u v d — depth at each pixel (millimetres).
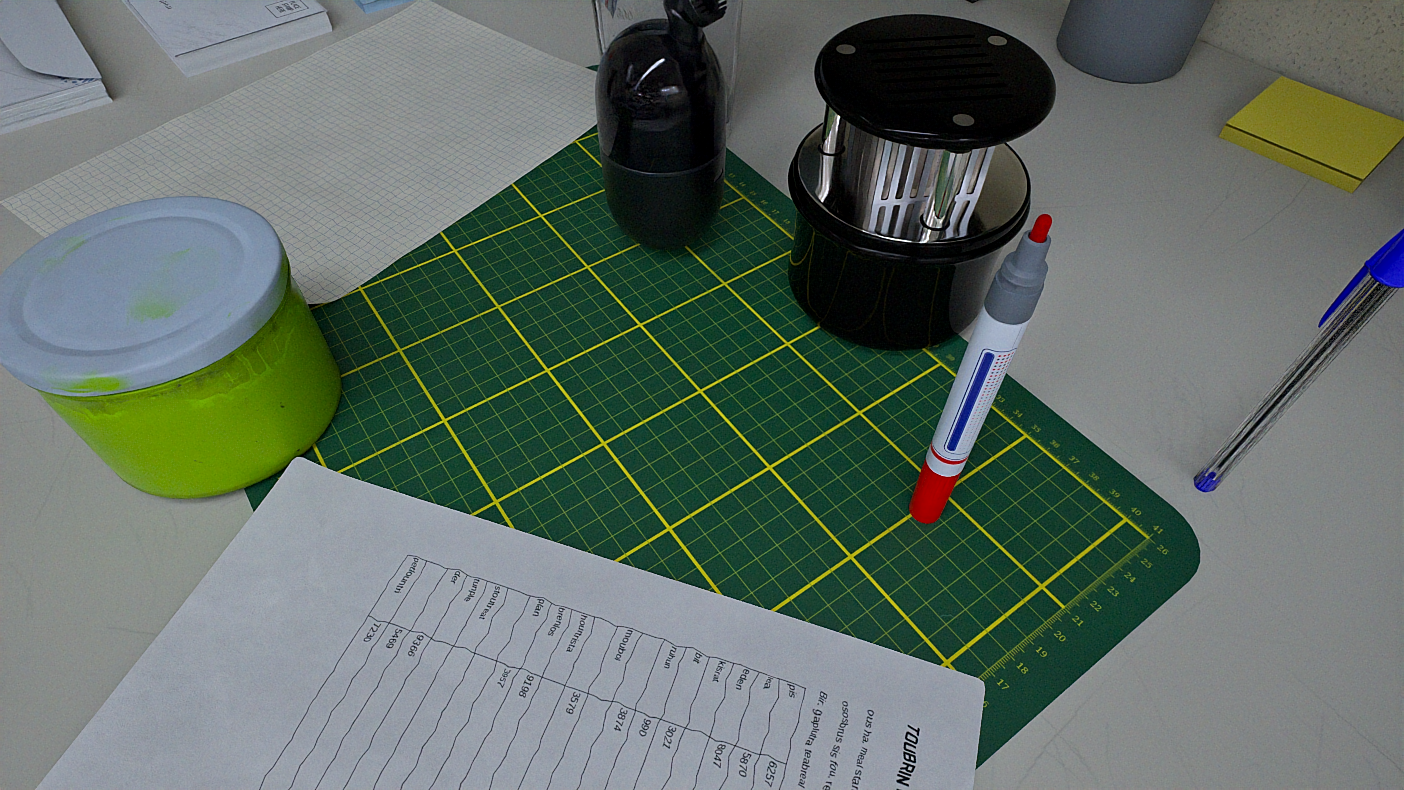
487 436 346
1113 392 366
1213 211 448
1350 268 419
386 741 266
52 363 267
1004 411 356
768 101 517
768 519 321
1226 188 461
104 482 333
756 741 267
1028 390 366
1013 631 292
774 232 432
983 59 319
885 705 275
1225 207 450
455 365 371
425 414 353
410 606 296
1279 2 525
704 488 330
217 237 309
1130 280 413
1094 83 531
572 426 349
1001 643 289
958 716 272
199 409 290
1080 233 436
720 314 393
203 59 529
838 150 355
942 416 277
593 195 451
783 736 268
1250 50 550
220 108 506
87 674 283
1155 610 297
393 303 396
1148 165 475
